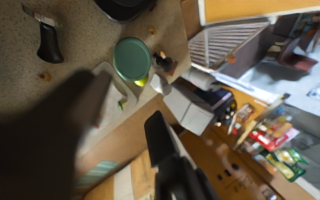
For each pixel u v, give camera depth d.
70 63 0.220
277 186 1.284
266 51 2.192
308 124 1.477
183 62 0.355
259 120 0.900
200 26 1.175
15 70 0.186
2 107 0.209
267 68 2.132
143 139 2.096
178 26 0.275
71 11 0.176
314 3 0.456
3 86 0.191
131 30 0.235
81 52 0.217
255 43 1.836
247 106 1.202
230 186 1.592
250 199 1.397
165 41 0.285
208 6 0.950
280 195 1.250
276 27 1.829
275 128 0.984
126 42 0.128
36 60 0.192
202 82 0.973
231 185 1.593
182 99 1.162
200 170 0.056
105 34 0.218
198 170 0.054
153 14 0.234
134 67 0.153
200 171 0.055
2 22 0.149
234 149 1.731
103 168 2.102
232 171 1.690
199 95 1.663
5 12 0.145
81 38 0.204
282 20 1.783
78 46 0.209
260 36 1.778
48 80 0.213
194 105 0.997
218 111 1.400
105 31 0.215
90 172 1.984
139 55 0.145
